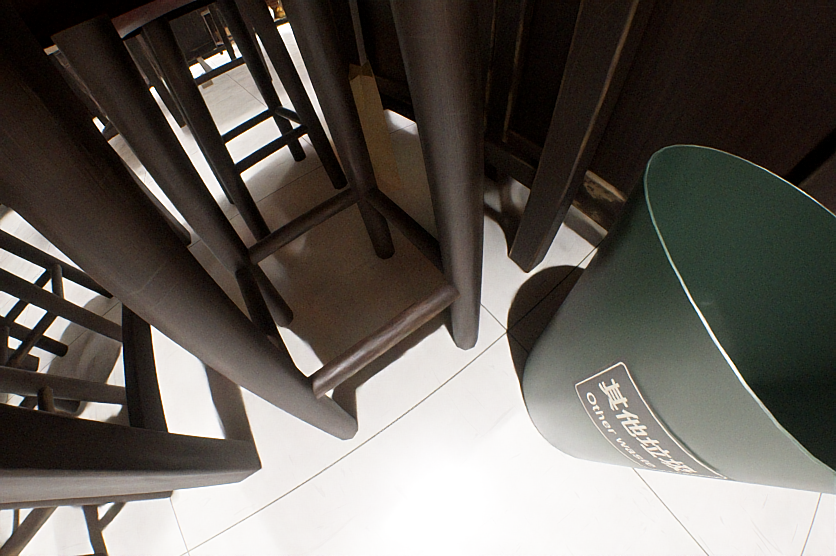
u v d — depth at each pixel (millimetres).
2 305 606
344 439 333
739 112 167
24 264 722
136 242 69
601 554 232
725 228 176
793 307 136
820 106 109
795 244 129
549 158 277
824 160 118
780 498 202
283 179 651
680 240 216
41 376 235
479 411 347
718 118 188
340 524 288
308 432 351
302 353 412
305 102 417
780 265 144
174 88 276
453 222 175
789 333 138
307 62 180
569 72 194
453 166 137
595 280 175
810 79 106
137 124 127
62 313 319
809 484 53
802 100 118
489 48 358
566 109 222
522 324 402
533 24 292
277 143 437
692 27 158
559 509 270
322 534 282
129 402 210
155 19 204
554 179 289
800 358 126
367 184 319
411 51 92
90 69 89
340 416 277
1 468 70
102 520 276
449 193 155
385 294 450
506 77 374
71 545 249
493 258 466
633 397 131
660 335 105
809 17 87
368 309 439
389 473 318
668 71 203
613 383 148
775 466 62
